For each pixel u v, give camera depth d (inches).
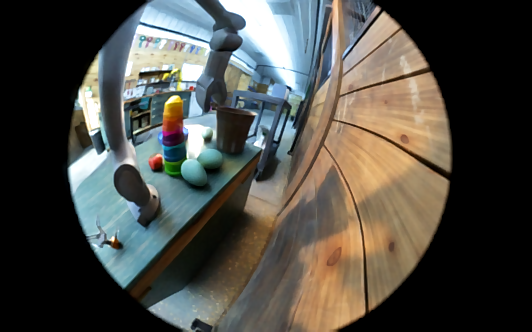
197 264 7.24
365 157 5.14
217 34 3.44
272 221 28.62
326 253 3.84
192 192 8.04
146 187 4.19
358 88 6.03
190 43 39.52
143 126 46.52
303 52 89.47
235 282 8.20
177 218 5.17
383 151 2.92
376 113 3.61
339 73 10.80
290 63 153.51
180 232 4.41
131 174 2.07
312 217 10.39
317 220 9.02
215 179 10.50
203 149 14.81
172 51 29.55
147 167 7.29
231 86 169.76
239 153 16.54
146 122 48.35
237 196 16.94
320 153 18.15
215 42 4.24
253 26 43.47
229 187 11.55
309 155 23.52
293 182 29.92
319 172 15.27
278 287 3.39
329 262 2.70
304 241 8.29
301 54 98.83
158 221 3.78
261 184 42.97
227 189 11.18
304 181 21.98
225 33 3.43
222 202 11.01
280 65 182.00
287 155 74.44
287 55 119.68
